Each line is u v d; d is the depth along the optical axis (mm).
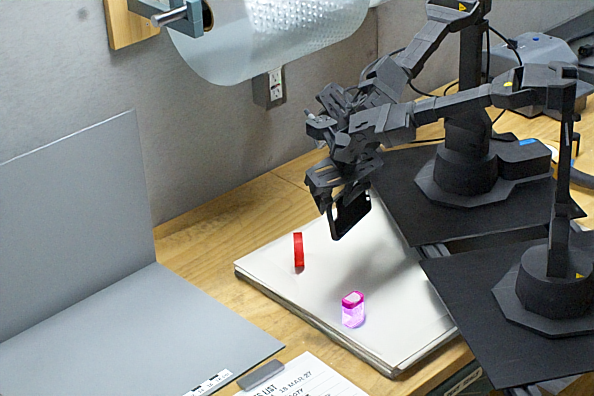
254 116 2389
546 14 3066
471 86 2106
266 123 2424
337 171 1878
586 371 1715
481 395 2014
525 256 1859
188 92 2227
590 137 2548
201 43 1954
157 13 1940
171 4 1893
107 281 2094
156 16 1840
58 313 2033
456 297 1900
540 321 1816
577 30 3185
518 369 1725
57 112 2017
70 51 1988
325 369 1856
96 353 1923
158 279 2114
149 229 2124
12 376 1879
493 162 2175
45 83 1975
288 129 2483
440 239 2063
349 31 2048
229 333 1955
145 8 1965
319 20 1932
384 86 1854
